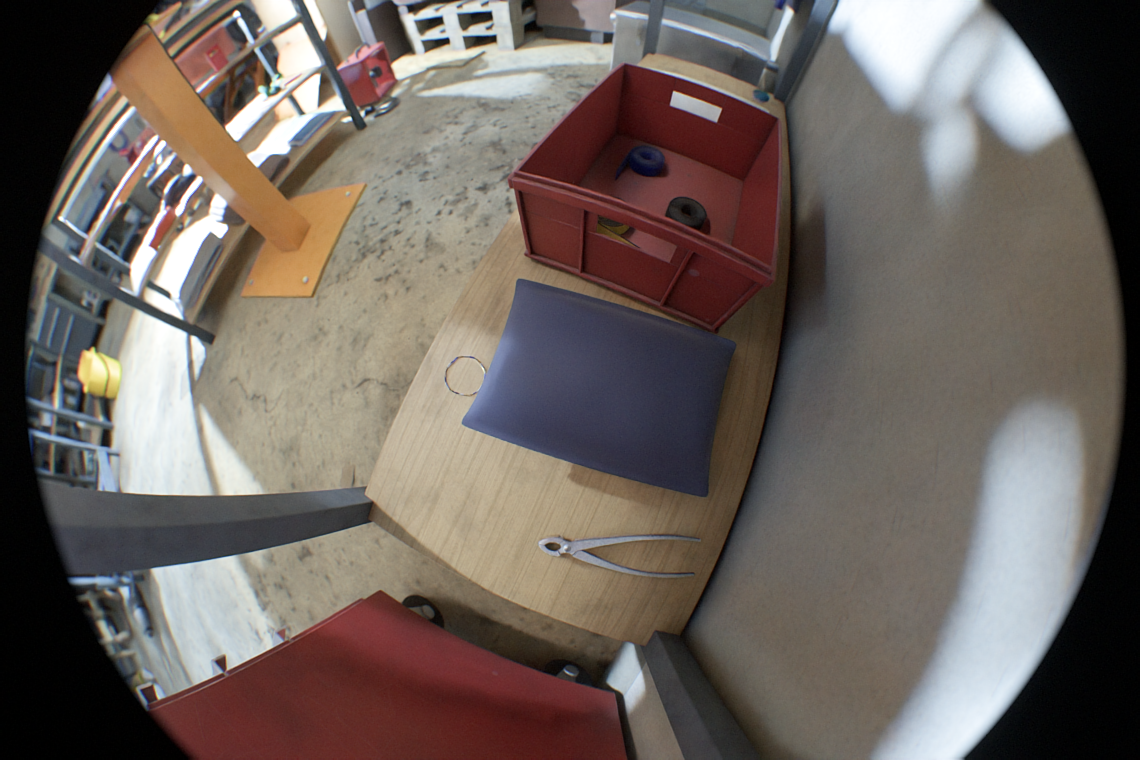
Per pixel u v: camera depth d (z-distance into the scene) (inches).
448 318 16.93
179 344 25.48
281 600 17.85
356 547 20.50
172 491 19.14
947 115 4.17
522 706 10.36
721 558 14.08
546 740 8.23
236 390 23.89
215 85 25.81
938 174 5.56
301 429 23.13
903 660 2.64
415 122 35.35
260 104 21.03
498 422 13.32
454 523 13.95
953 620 2.07
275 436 22.78
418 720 6.90
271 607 17.34
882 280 9.25
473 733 7.40
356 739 4.33
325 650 7.87
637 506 14.34
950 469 4.25
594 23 38.72
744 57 27.40
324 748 3.10
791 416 13.87
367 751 4.05
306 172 33.64
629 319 14.07
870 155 10.36
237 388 23.96
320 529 9.96
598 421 12.43
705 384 12.92
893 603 4.07
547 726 9.28
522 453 15.01
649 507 14.33
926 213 6.54
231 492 20.59
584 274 16.84
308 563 19.54
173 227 14.60
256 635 15.65
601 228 17.55
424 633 13.34
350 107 30.94
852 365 10.29
